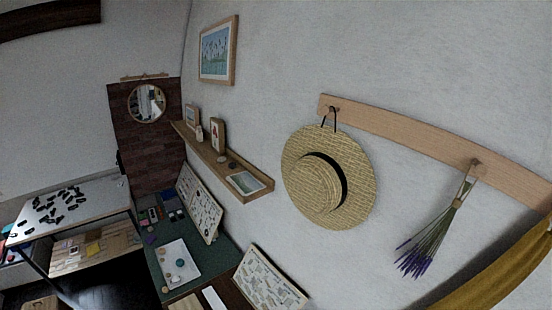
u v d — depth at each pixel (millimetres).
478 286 166
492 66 148
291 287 732
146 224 1238
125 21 779
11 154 572
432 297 286
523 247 105
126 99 1157
